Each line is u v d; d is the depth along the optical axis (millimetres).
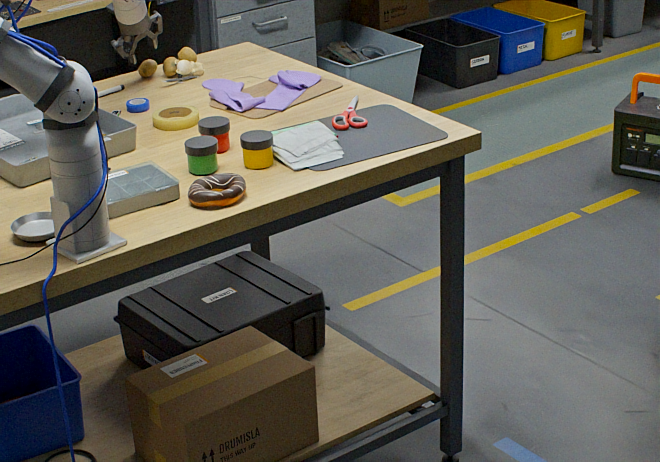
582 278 3876
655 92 5378
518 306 3736
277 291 3112
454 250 2785
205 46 4565
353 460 3075
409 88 5285
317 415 2783
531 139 4923
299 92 2925
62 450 2794
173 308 3053
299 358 2757
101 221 2206
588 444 3084
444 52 5478
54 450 2805
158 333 2963
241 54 3236
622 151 4551
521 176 4606
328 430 2850
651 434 3104
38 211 2398
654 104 4537
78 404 2791
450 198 2728
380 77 5152
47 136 2155
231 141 2684
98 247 2217
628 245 4066
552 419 3193
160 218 2346
